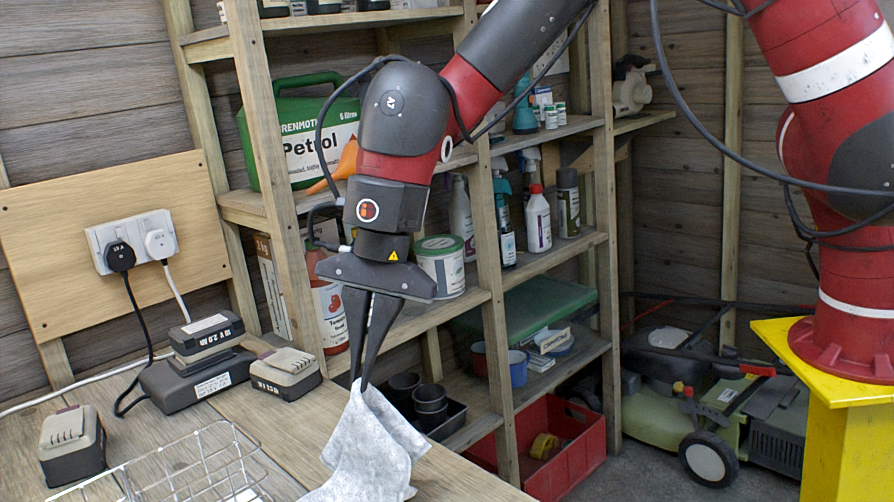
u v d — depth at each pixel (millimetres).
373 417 681
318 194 1175
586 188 2194
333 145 1262
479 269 1516
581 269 2311
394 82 629
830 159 613
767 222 2057
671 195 2290
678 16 2074
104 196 1127
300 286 1137
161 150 1238
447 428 1542
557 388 2343
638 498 1870
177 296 1196
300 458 858
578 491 1929
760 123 1981
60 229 1085
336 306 1253
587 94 2189
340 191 1178
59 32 1085
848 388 795
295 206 1107
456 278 1480
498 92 773
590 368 2318
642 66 2085
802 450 1713
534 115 1593
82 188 1099
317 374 1036
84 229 1107
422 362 1828
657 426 1996
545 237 1725
